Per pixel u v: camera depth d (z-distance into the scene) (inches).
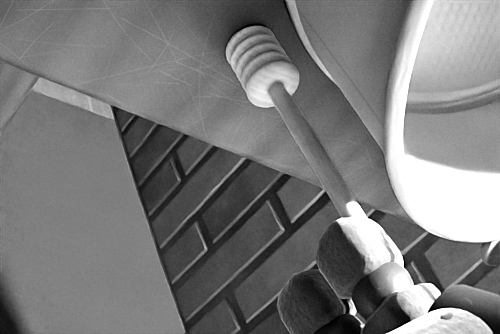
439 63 11.20
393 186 7.28
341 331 5.60
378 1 6.05
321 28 7.83
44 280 29.34
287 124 8.23
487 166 10.95
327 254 5.60
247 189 33.24
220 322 32.13
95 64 8.57
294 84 8.81
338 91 10.84
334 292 5.90
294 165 11.92
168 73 9.19
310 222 29.65
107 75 8.79
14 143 35.00
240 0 8.68
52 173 35.63
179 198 37.12
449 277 23.76
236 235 32.95
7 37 7.67
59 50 8.16
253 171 33.27
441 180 10.00
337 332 5.59
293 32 9.48
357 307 5.36
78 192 36.13
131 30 8.38
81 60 8.42
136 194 40.12
